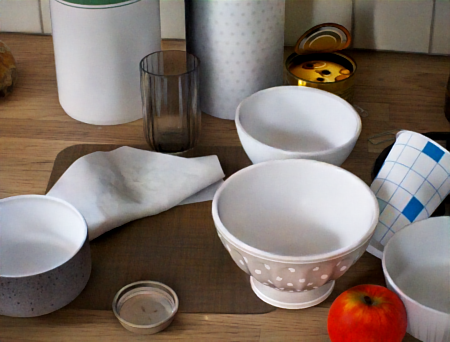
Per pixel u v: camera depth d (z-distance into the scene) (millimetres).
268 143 1125
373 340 870
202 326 941
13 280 893
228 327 940
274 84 1217
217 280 990
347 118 1102
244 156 1159
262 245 990
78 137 1194
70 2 1127
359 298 882
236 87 1195
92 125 1214
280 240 999
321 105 1125
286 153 1024
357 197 971
